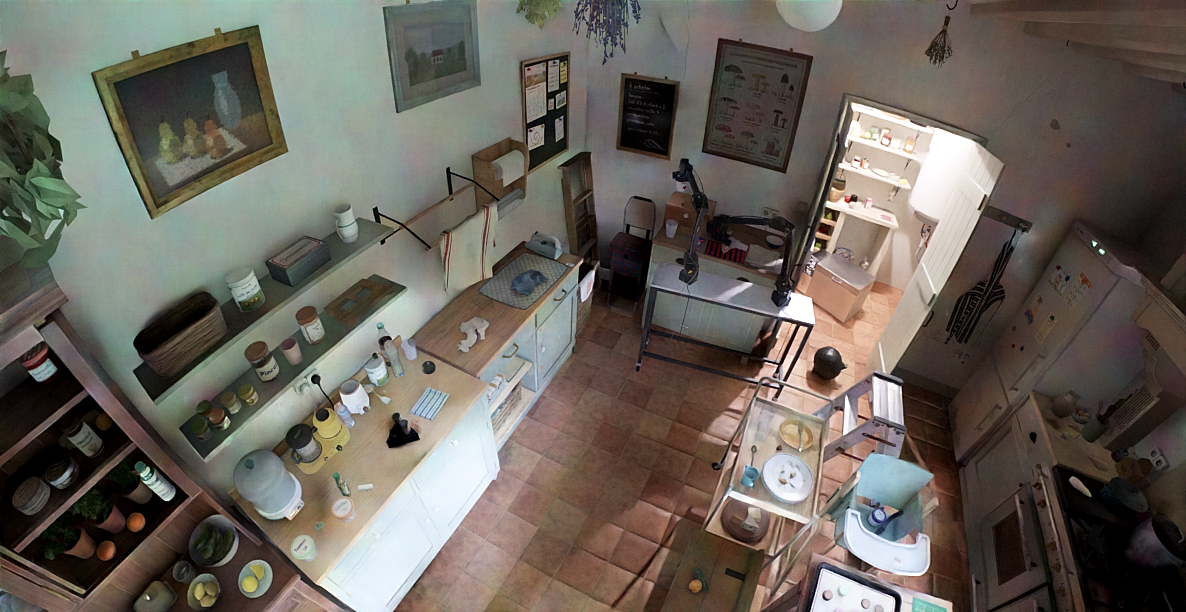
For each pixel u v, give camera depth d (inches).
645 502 99.36
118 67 29.76
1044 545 54.40
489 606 79.85
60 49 24.69
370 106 64.00
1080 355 65.97
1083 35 41.96
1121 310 56.41
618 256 142.72
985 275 95.56
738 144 115.94
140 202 37.72
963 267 98.44
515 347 98.52
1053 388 73.15
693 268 111.56
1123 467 54.27
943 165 119.92
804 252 113.30
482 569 86.15
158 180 38.68
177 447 49.17
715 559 71.14
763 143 112.09
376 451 69.13
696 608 64.40
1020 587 54.59
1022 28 61.33
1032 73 64.87
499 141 99.04
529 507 98.25
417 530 75.54
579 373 131.59
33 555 26.13
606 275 167.16
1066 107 63.56
